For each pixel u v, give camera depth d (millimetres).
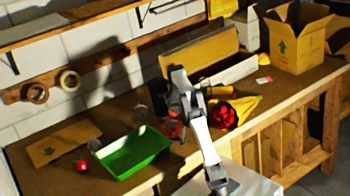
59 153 1737
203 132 1432
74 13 1726
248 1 2476
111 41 2032
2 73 1767
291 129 2250
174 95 1695
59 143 1809
